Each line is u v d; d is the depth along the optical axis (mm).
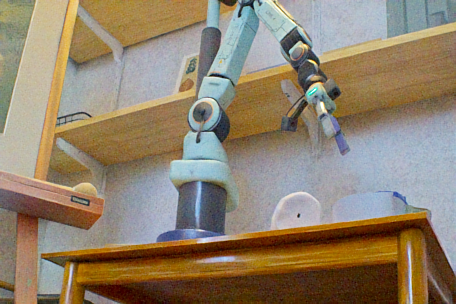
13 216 1783
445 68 1233
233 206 1197
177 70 1854
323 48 1584
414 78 1279
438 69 1239
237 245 847
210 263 860
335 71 1282
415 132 1349
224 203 1109
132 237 1688
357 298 1053
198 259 874
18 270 971
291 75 1311
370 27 1529
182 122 1548
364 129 1425
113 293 1081
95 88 2045
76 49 2053
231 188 1130
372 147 1395
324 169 1442
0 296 1688
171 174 1098
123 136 1648
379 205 761
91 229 1789
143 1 1796
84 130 1632
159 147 1694
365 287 974
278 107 1442
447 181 1264
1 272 1706
